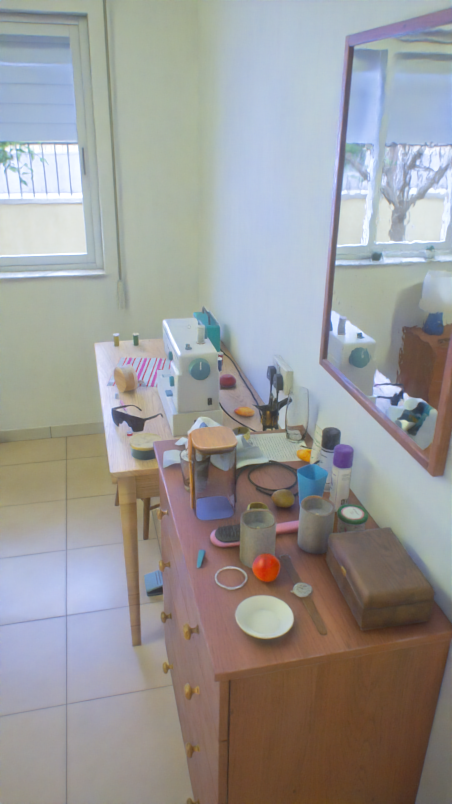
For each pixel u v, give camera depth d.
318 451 1.637
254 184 2.254
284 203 1.950
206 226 3.143
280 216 1.999
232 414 2.253
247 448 1.700
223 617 1.194
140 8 2.872
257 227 2.262
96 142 3.062
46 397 3.542
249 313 2.470
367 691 1.204
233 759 1.196
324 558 1.357
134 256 3.330
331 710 1.203
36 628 2.300
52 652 2.199
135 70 2.971
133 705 2.007
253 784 1.242
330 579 1.296
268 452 1.779
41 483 3.197
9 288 3.250
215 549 1.380
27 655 2.185
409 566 1.207
